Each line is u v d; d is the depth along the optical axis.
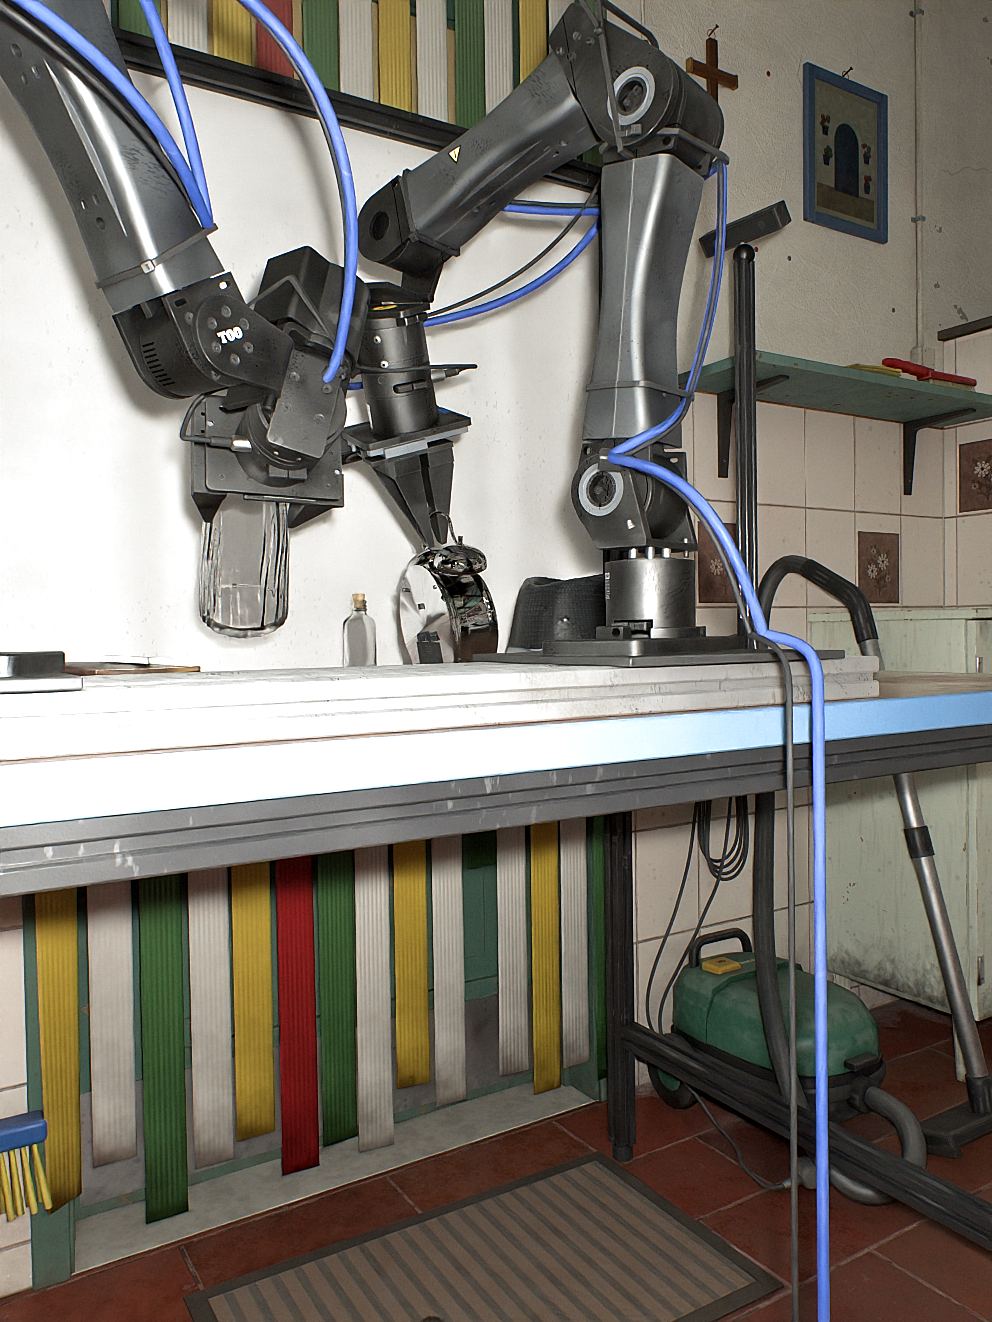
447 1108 1.745
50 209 1.163
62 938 1.266
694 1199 1.455
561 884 1.700
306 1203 1.463
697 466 1.879
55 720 0.446
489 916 1.778
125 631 1.207
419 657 0.940
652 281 0.696
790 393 1.912
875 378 1.842
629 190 0.691
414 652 0.949
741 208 1.933
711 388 1.862
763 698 0.671
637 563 0.692
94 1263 1.329
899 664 1.870
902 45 2.188
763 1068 1.601
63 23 0.460
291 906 1.443
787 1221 1.398
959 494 2.249
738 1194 1.466
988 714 0.784
